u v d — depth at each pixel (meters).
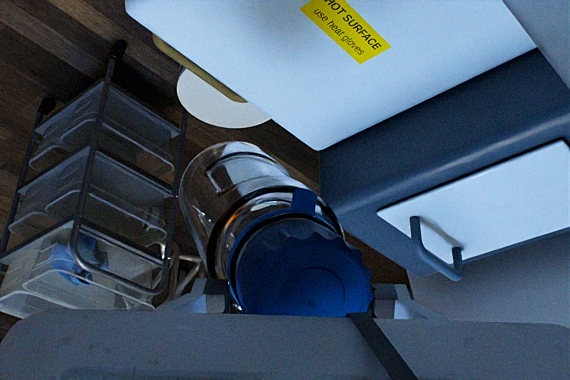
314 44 0.512
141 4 0.484
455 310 0.700
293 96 0.563
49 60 2.140
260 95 0.563
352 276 0.266
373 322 0.230
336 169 0.610
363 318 0.234
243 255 0.278
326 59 0.525
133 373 0.206
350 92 0.557
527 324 0.235
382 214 0.583
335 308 0.267
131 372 0.206
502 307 0.667
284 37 0.507
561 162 0.512
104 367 0.206
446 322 0.235
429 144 0.548
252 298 0.257
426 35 0.502
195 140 2.479
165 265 1.893
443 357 0.213
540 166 0.517
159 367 0.206
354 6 0.480
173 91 2.252
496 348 0.219
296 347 0.218
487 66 0.528
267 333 0.226
